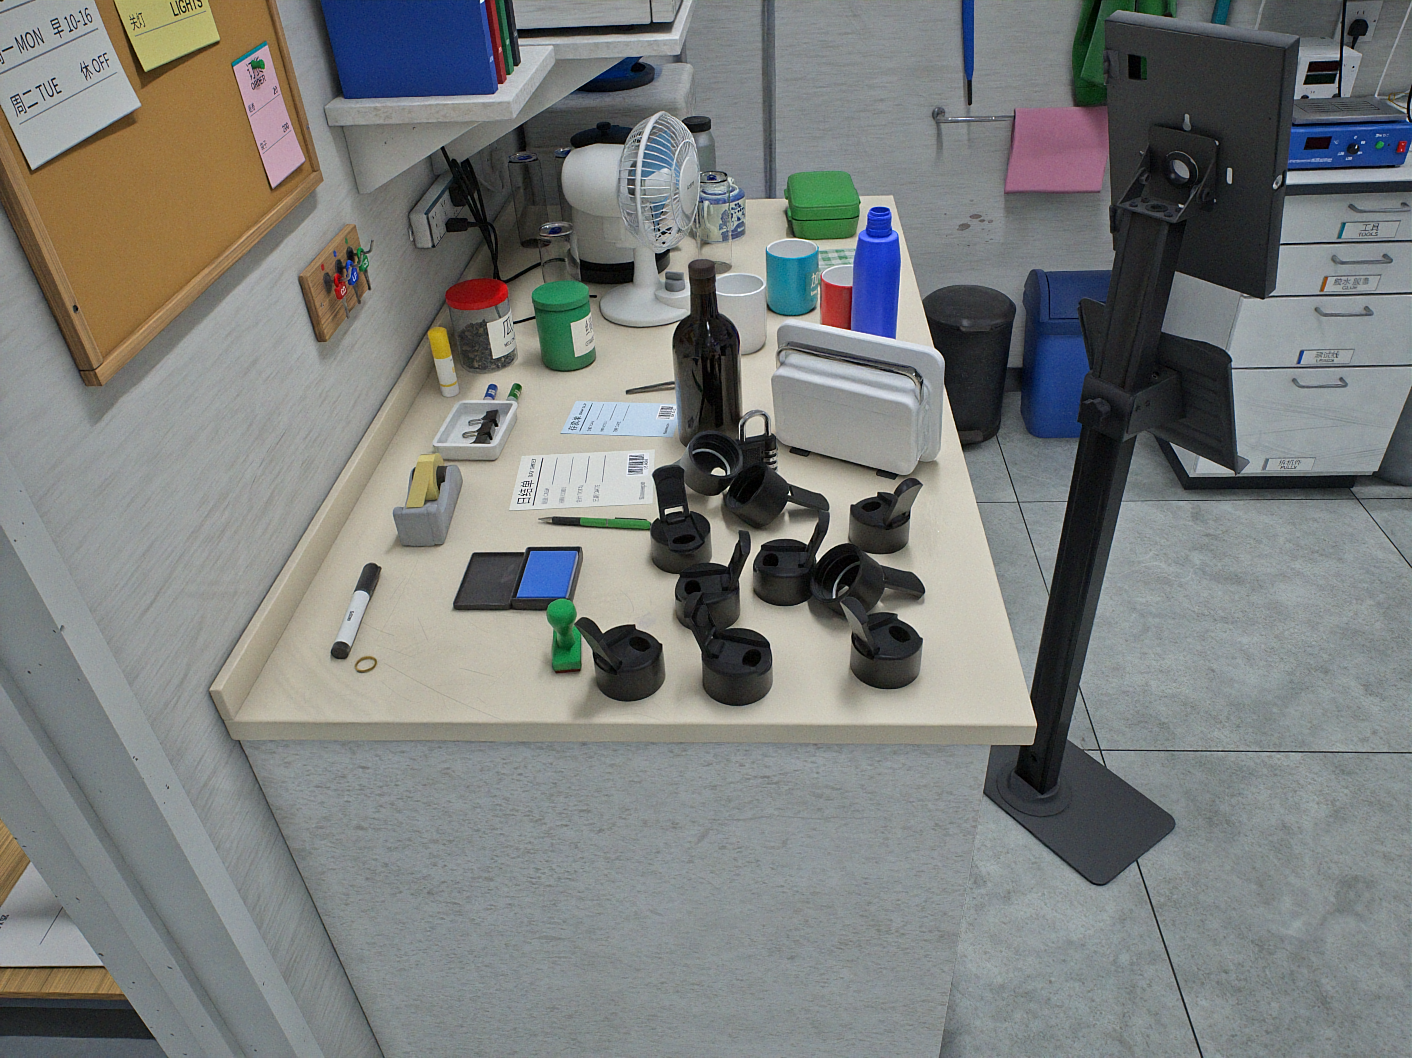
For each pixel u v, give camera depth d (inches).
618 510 47.83
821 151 103.28
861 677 38.12
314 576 44.80
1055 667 65.17
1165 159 48.14
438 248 63.14
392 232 55.64
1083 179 100.30
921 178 104.35
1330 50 89.14
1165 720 77.45
